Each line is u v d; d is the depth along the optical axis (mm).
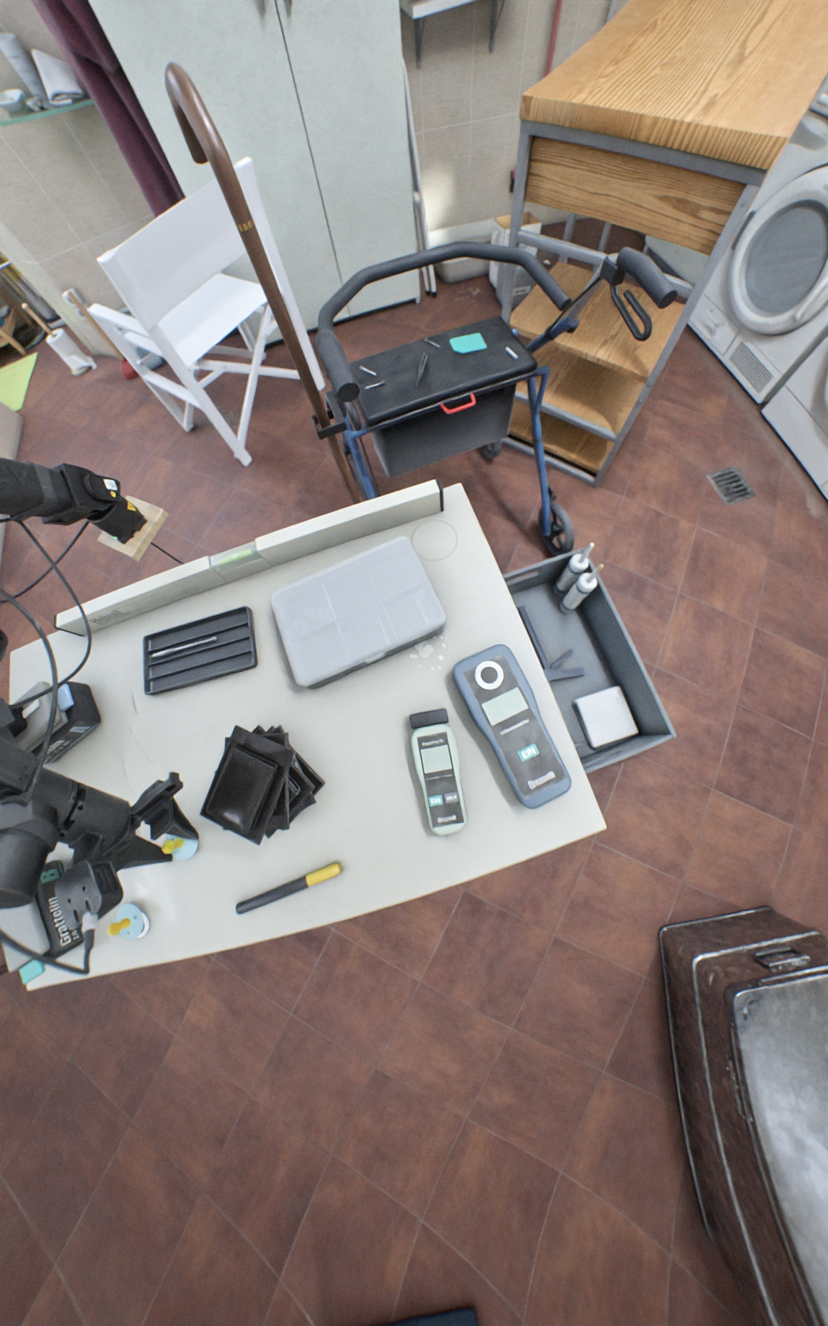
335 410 679
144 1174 864
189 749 459
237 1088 919
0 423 1693
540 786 392
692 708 1155
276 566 525
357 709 459
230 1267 802
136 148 1022
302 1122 885
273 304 467
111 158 1217
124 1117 905
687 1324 732
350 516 481
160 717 474
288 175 1159
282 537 480
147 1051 957
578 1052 901
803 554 1275
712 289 1444
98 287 1577
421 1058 925
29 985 381
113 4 791
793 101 497
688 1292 742
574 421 1210
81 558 1506
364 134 1113
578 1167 812
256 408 1669
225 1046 956
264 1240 810
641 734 1099
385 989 989
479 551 509
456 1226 793
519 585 1207
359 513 482
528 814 411
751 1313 674
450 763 411
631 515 1368
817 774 1059
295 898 401
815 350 1152
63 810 291
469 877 397
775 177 1060
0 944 809
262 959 1030
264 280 435
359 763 441
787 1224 548
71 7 801
